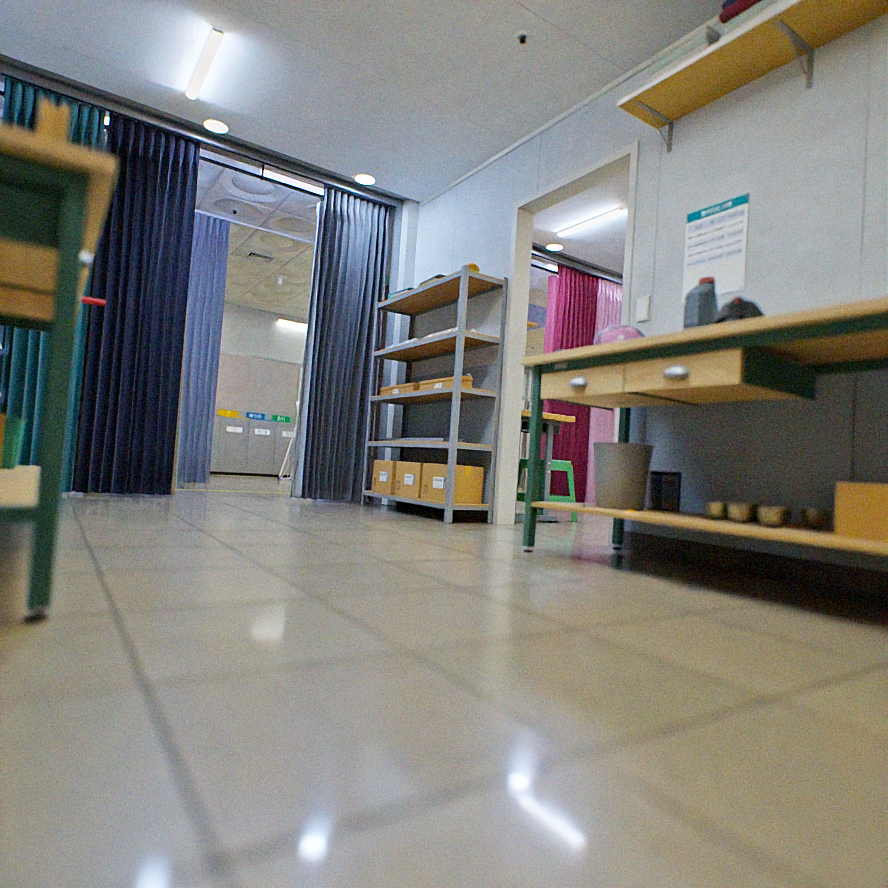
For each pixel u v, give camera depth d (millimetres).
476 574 1969
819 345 1937
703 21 2795
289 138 4078
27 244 1156
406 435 4839
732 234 2624
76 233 1161
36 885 467
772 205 2490
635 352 2197
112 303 3949
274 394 9725
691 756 764
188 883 480
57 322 1145
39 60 3422
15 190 1145
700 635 1377
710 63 2514
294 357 9911
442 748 739
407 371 4870
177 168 4116
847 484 1742
